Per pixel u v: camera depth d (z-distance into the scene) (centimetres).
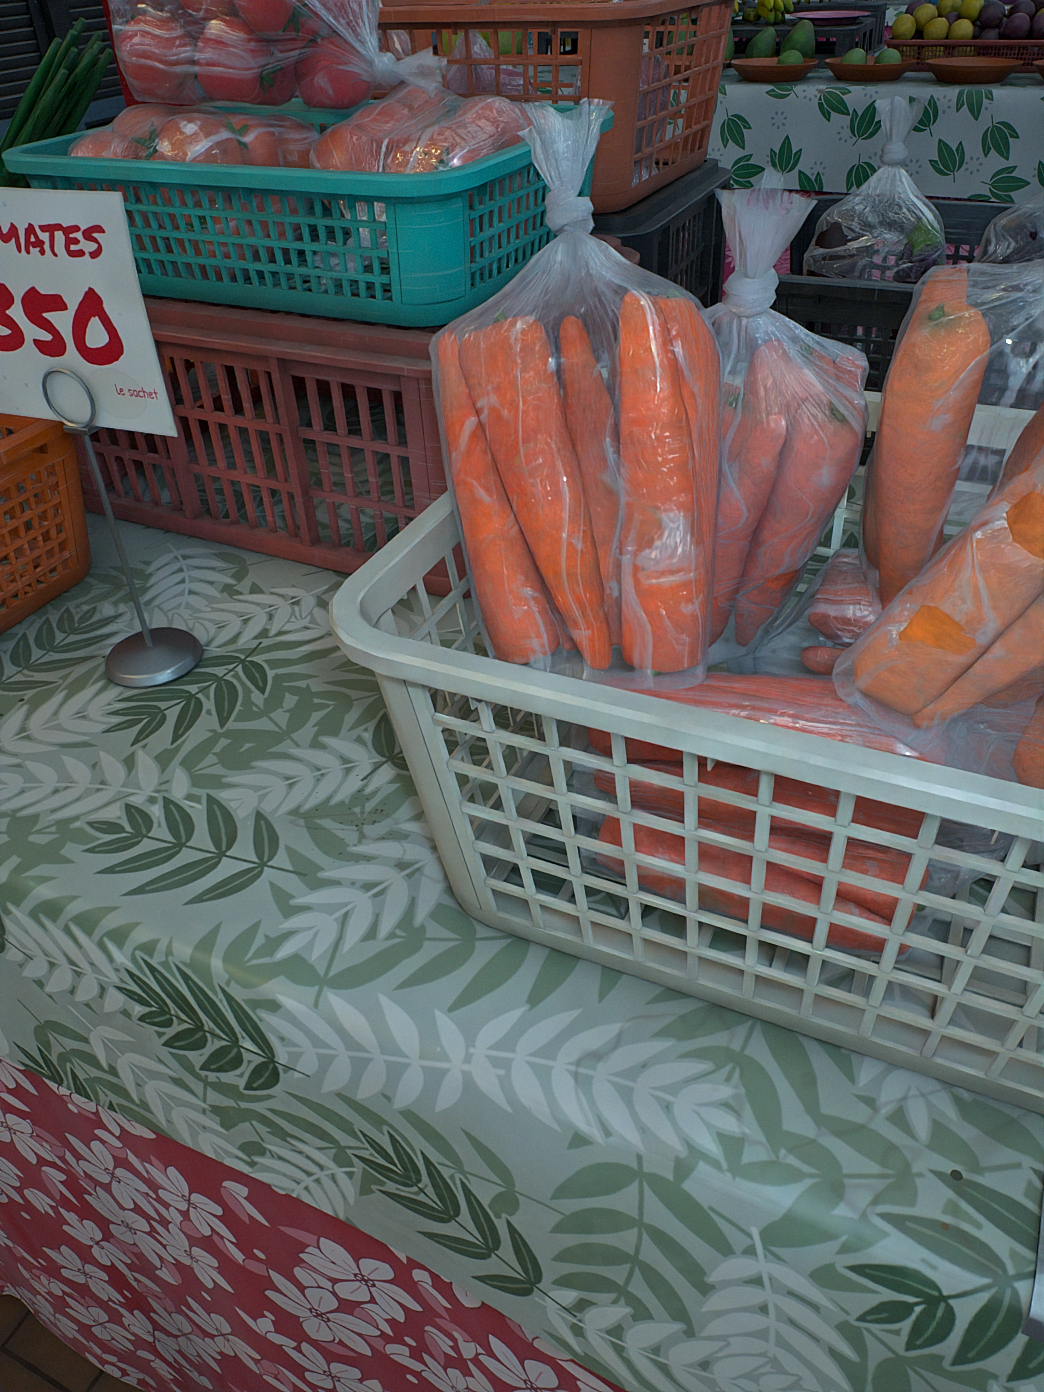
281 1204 61.3
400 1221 51.1
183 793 55.9
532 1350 56.4
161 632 67.1
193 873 51.1
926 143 256.9
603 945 46.0
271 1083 49.4
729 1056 41.7
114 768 57.9
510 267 68.2
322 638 67.5
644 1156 39.1
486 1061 42.1
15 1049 61.6
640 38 78.1
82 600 72.7
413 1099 44.1
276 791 55.8
